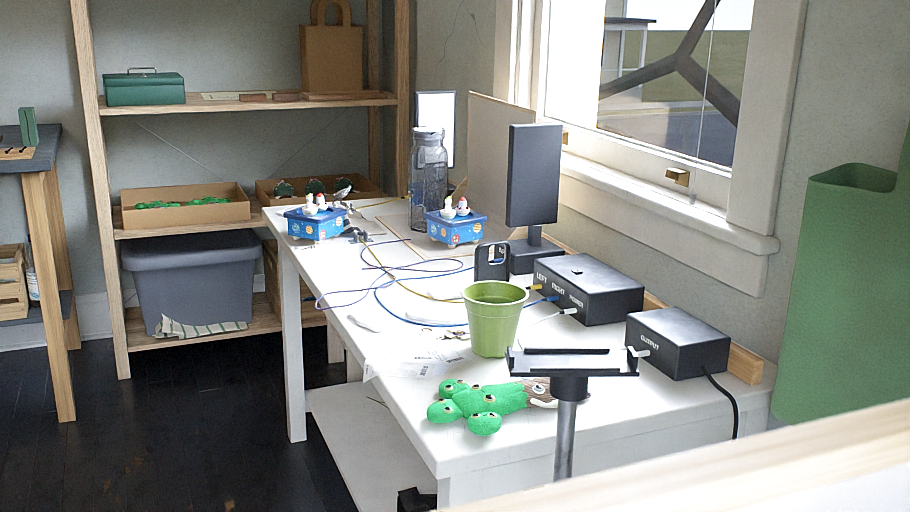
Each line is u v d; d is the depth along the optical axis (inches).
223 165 125.77
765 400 51.11
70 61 113.33
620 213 70.25
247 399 107.84
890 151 45.58
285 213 78.05
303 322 121.06
